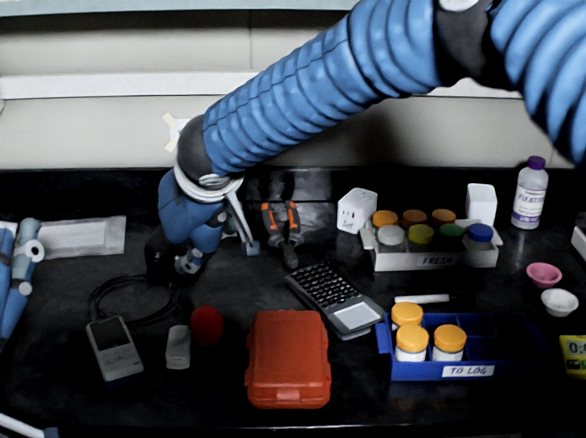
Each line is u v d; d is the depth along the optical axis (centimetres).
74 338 98.3
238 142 70.9
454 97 126.6
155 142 129.3
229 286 110.3
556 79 37.0
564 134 38.2
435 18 48.2
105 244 120.4
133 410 86.4
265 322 94.6
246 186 132.7
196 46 120.1
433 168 132.6
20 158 129.8
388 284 111.3
